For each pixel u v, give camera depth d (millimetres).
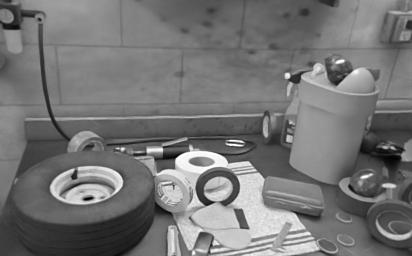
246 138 1572
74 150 1258
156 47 1425
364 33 1563
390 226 1151
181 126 1527
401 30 1520
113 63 1419
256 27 1467
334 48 1564
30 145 1415
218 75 1514
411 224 1173
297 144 1362
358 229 1132
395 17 1510
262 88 1574
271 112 1502
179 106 1535
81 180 1102
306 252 1031
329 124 1254
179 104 1532
